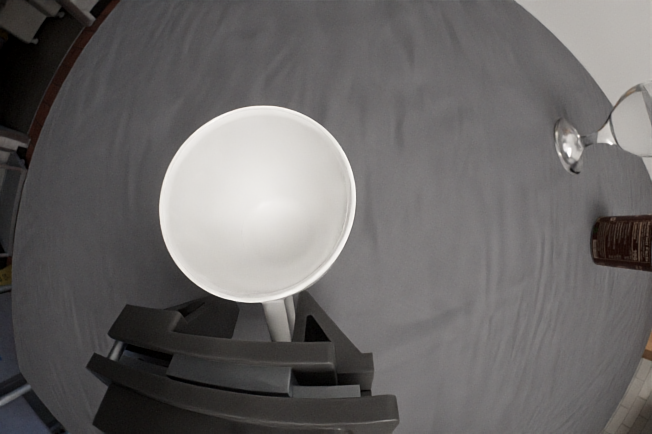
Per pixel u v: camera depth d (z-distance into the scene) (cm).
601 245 19.2
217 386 5.5
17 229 20.5
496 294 21.0
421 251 21.1
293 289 8.1
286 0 22.0
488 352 20.8
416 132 21.5
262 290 13.0
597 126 22.1
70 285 20.5
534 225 21.3
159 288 20.7
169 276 20.8
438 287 21.0
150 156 21.2
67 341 20.1
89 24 94.1
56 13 84.6
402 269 21.0
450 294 21.0
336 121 21.5
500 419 20.4
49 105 93.6
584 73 22.5
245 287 12.5
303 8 21.9
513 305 21.0
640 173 22.2
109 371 5.0
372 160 21.4
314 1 22.0
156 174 21.1
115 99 21.4
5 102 93.7
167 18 21.8
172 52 21.6
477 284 21.1
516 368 20.7
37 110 93.3
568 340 20.9
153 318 7.2
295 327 9.8
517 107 21.8
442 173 21.4
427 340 20.8
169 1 22.0
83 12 81.9
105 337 20.4
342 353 8.4
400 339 20.8
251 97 21.5
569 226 21.4
